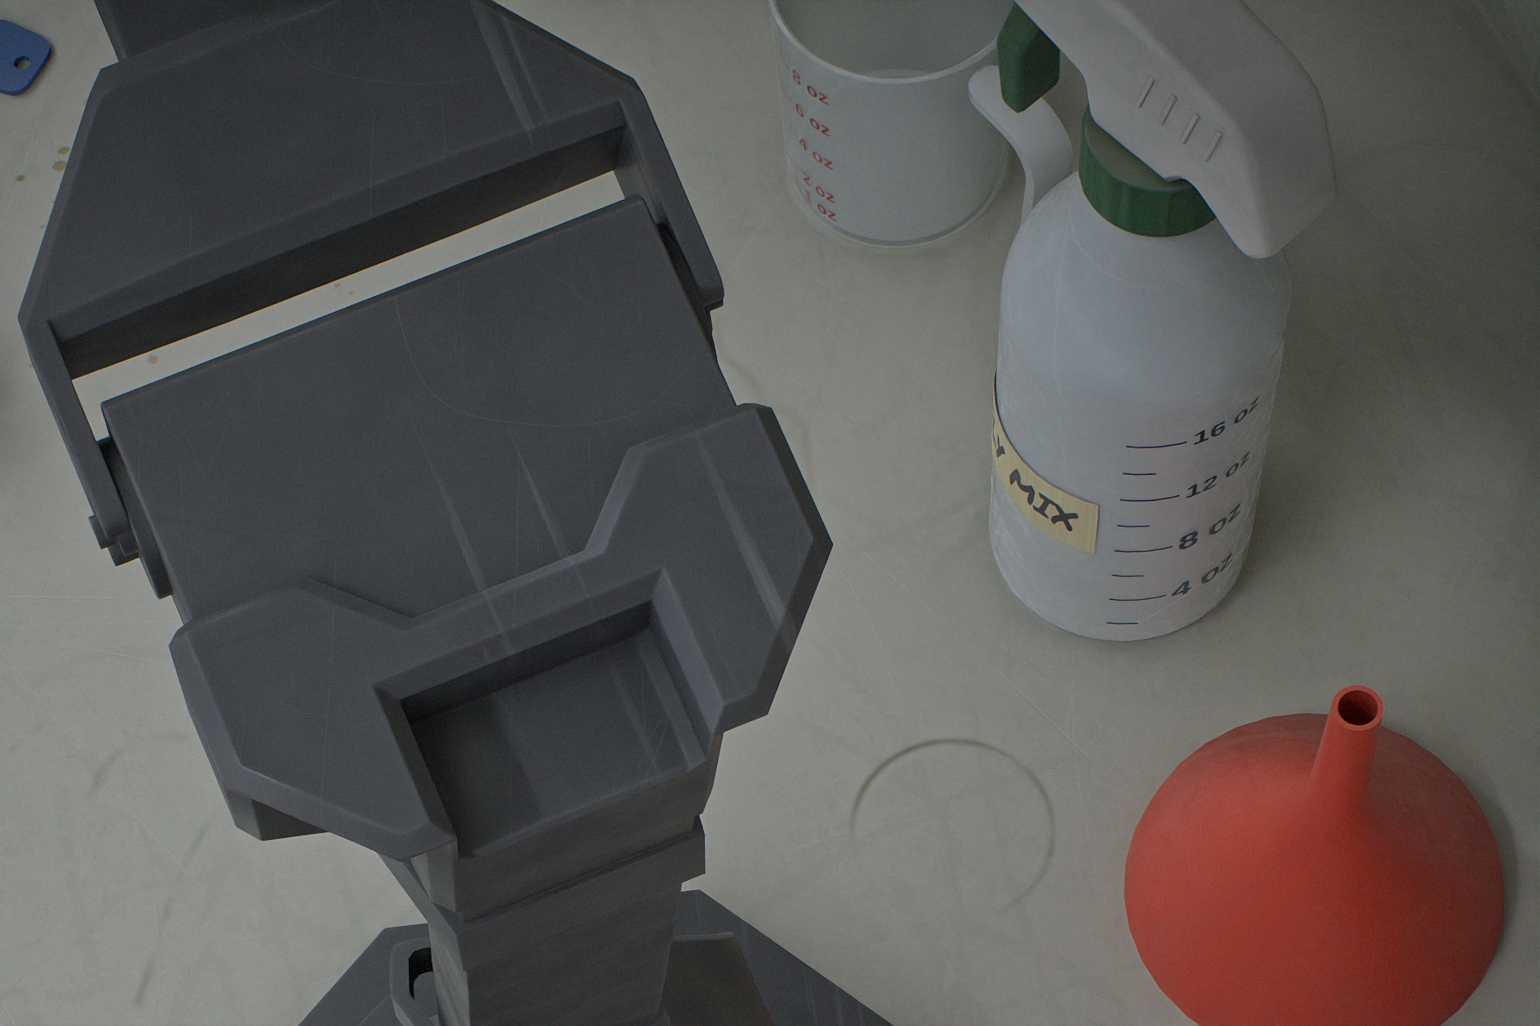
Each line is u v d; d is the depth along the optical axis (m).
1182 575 1.066
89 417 1.117
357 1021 1.021
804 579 0.572
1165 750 1.049
